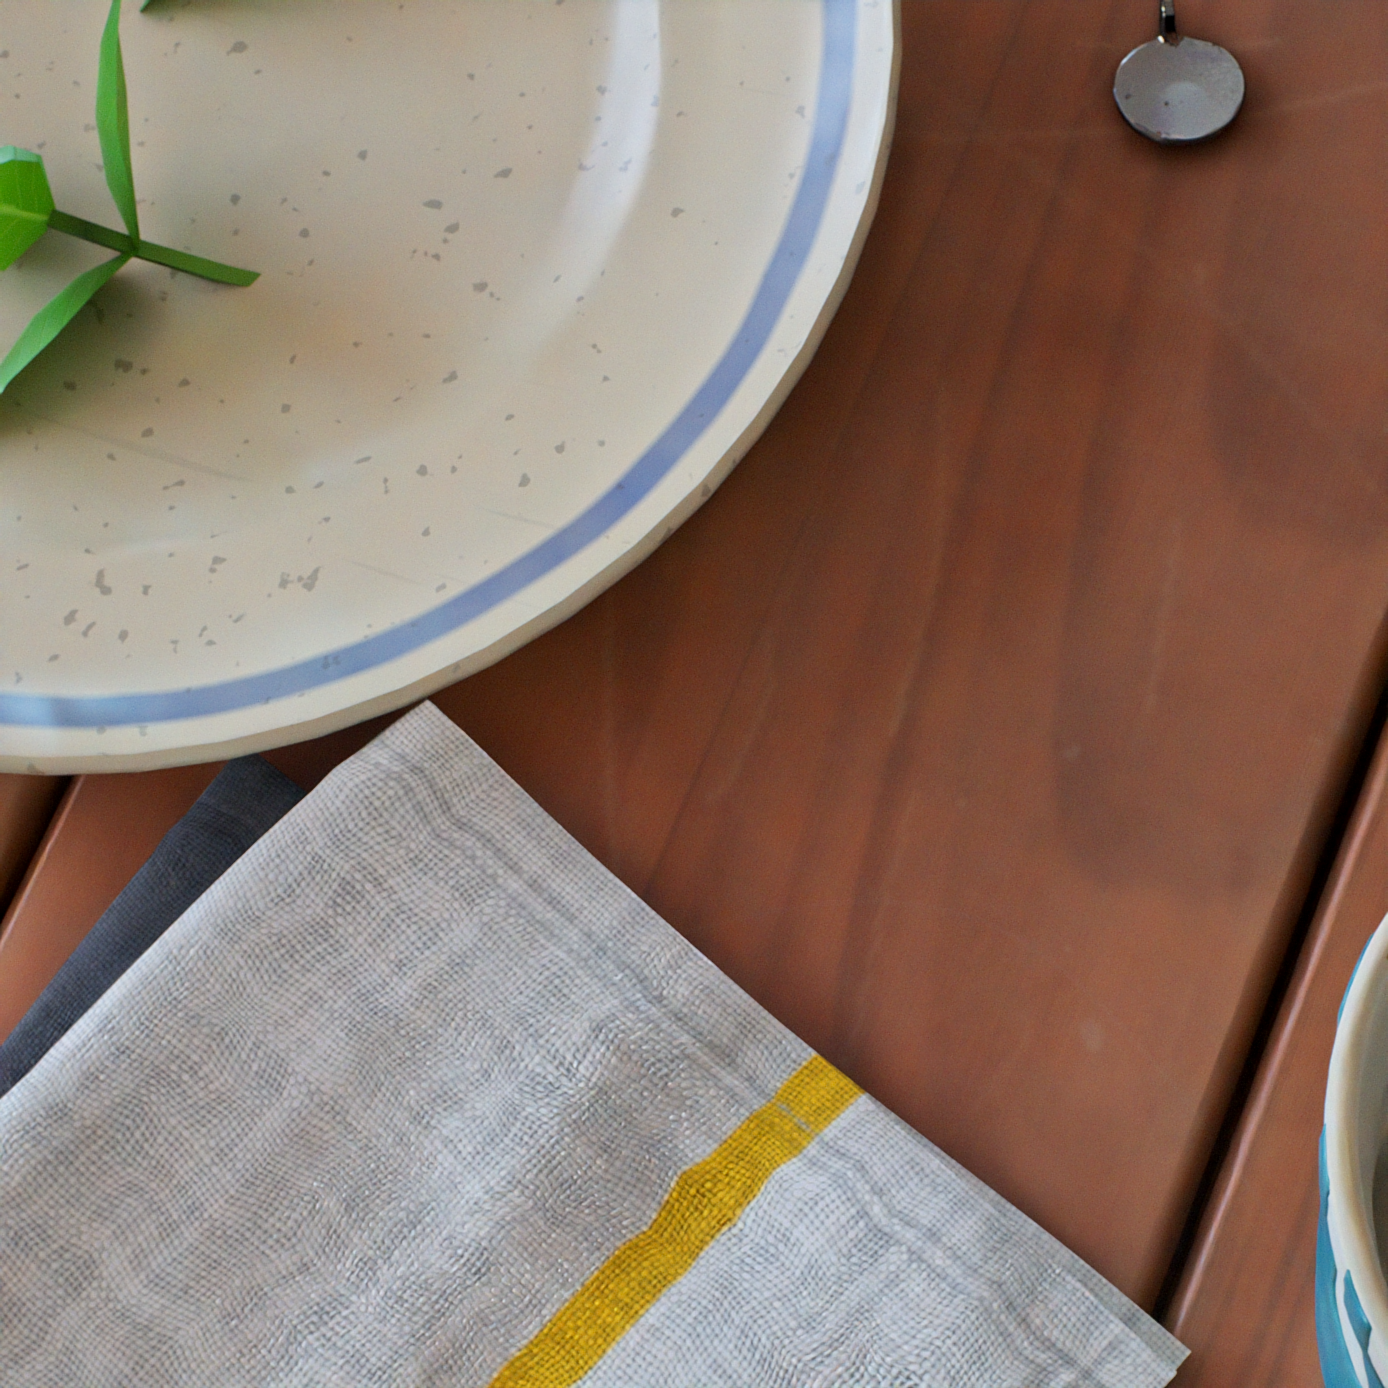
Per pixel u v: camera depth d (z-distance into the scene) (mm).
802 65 440
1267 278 448
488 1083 410
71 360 444
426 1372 399
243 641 420
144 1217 403
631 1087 409
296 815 414
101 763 413
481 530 423
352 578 422
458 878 417
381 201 449
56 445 440
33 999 426
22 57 458
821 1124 408
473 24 456
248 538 427
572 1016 412
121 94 443
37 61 458
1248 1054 422
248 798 423
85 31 459
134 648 421
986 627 435
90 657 420
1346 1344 339
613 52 450
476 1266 403
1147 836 425
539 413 429
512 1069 410
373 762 415
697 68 444
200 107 454
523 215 447
